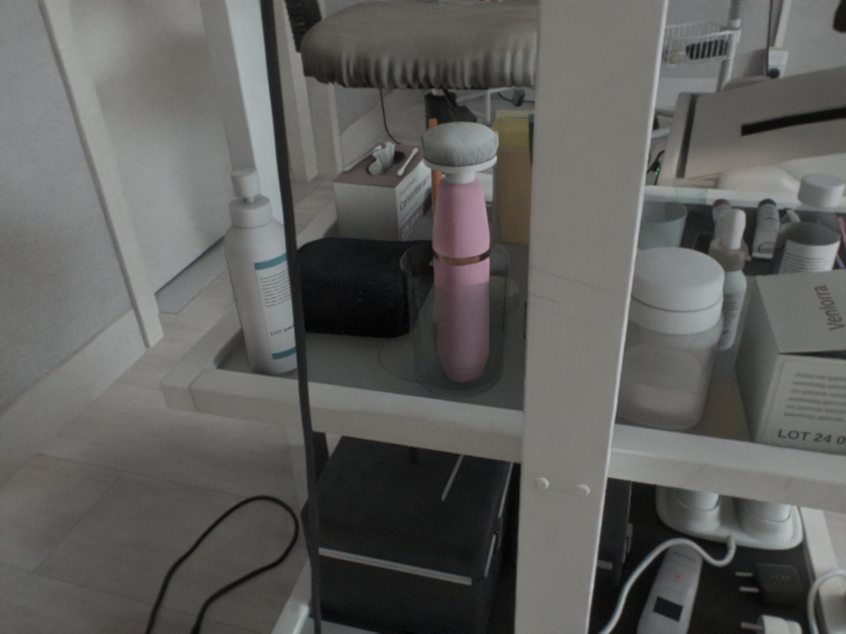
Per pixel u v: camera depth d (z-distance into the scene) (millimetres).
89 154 1168
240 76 572
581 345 365
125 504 1031
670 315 410
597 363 368
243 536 970
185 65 1552
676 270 419
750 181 1120
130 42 1381
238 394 491
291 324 505
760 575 754
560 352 371
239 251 466
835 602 742
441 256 440
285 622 752
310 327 554
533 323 366
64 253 1153
